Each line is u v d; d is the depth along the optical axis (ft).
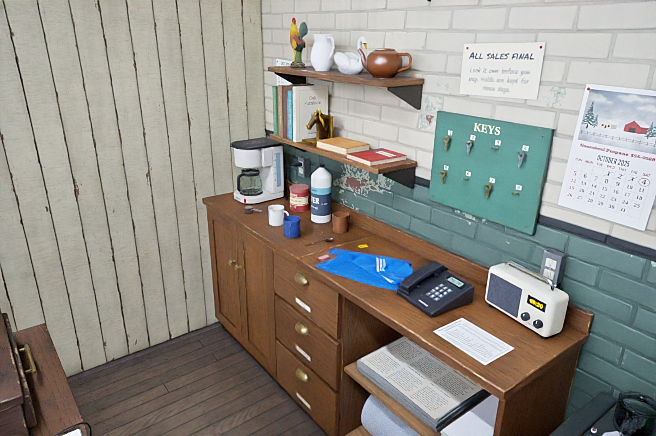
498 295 5.361
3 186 7.225
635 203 4.521
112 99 7.758
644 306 4.682
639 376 4.866
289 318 7.367
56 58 7.147
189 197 9.065
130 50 7.707
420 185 6.637
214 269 9.454
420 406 5.702
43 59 7.056
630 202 4.553
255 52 9.007
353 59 6.720
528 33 5.003
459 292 5.490
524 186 5.303
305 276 6.701
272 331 7.946
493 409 5.758
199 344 9.658
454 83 5.832
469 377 4.560
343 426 7.001
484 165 5.651
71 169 7.724
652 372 4.751
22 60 6.913
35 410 3.957
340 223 7.433
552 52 4.845
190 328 9.957
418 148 6.523
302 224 7.841
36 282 7.959
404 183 6.562
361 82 6.048
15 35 6.786
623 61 4.382
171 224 9.008
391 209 7.199
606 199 4.714
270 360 8.251
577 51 4.660
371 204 7.534
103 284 8.571
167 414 7.922
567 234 5.124
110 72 7.630
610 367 5.064
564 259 5.140
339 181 8.067
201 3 8.157
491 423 5.554
